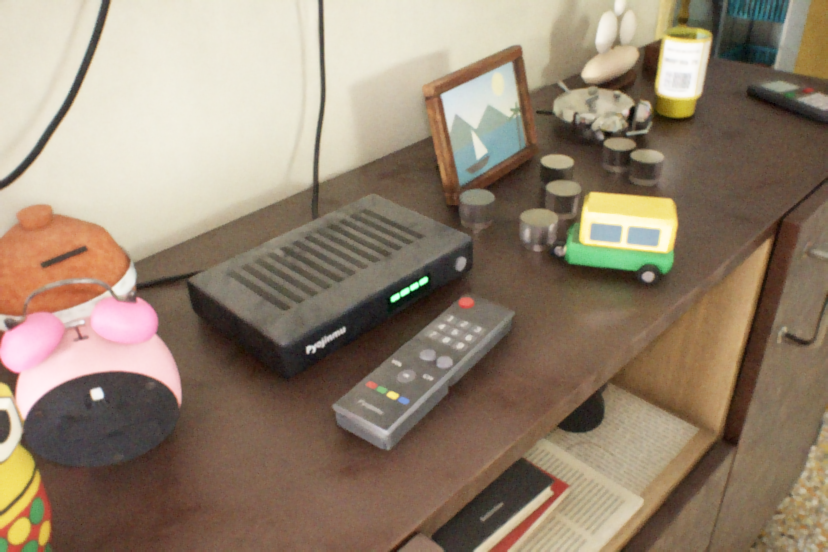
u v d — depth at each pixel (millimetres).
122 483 432
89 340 405
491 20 883
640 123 812
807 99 877
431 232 595
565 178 720
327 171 784
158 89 616
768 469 999
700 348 781
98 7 559
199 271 608
